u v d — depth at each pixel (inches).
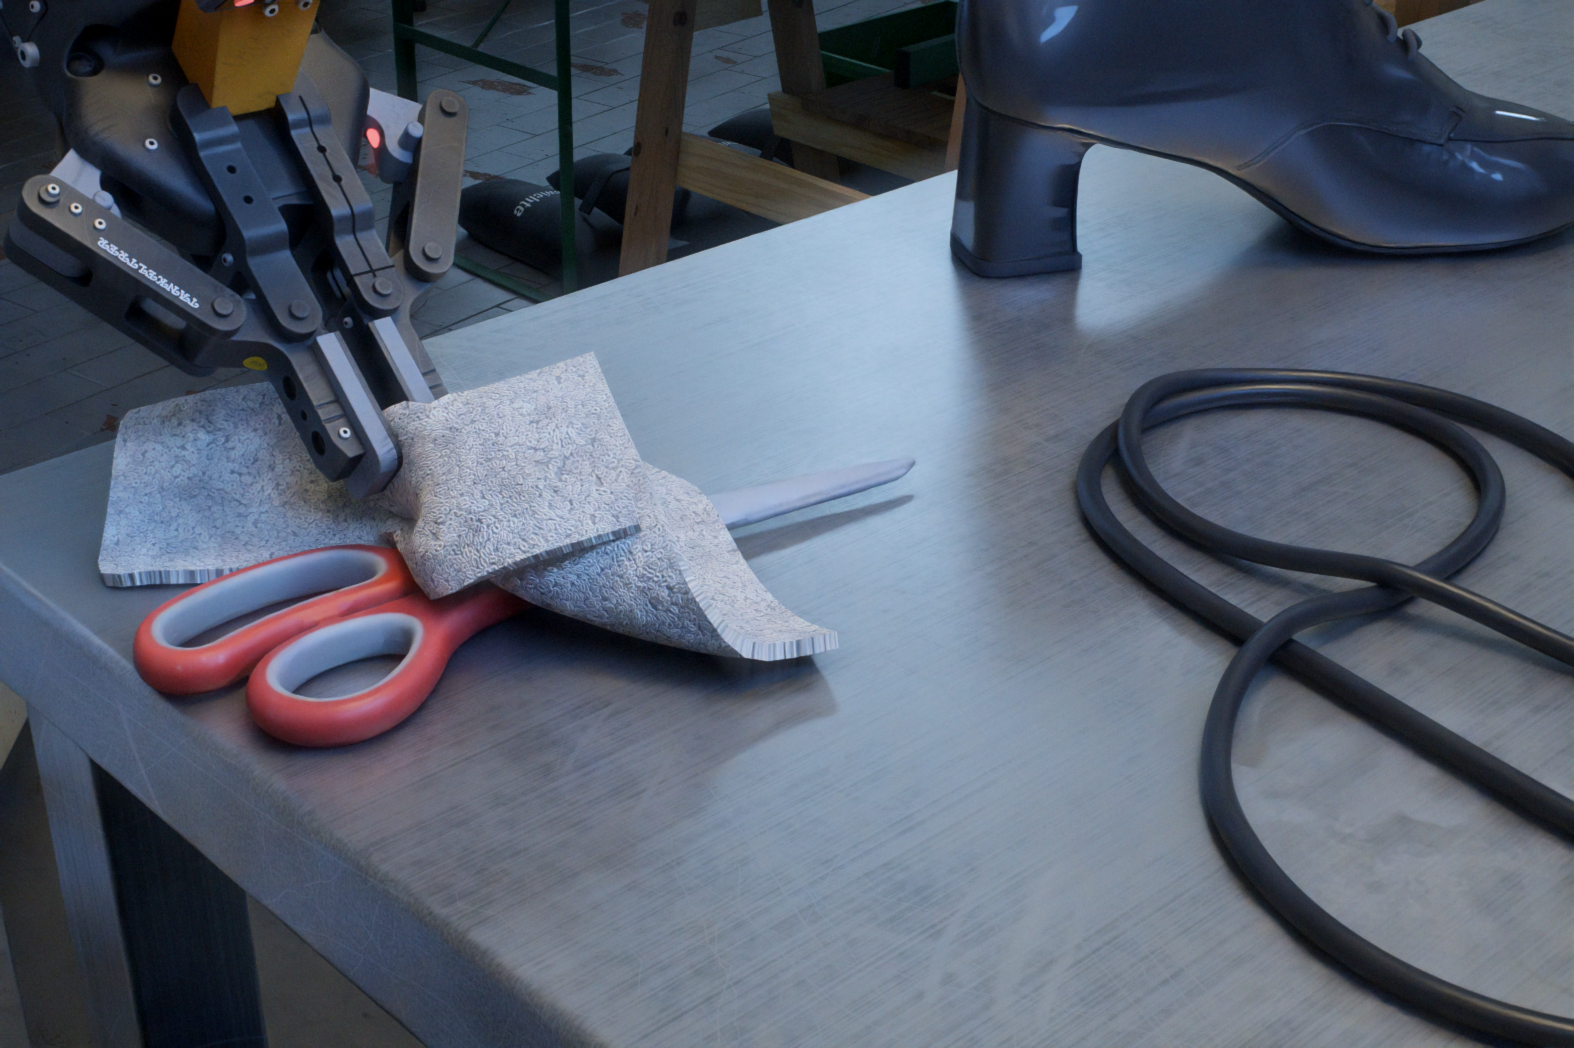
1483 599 21.11
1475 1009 16.17
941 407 26.09
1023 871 18.08
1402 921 17.46
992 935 17.35
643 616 20.53
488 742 19.84
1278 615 20.69
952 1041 16.26
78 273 21.42
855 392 26.49
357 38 173.24
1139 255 30.44
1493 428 25.33
